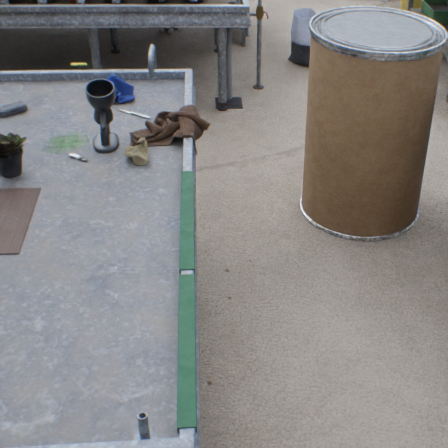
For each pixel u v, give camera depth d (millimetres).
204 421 2426
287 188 3673
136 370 1637
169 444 1435
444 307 2988
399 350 2765
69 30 5302
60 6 3816
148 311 1802
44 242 2005
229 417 2447
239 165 3832
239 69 4879
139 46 5122
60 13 3849
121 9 3875
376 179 3165
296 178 3758
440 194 3717
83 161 2376
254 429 2412
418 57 2885
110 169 2347
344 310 2936
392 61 2861
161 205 2193
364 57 2852
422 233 3419
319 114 3113
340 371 2656
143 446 1426
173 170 2365
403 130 3061
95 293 1844
